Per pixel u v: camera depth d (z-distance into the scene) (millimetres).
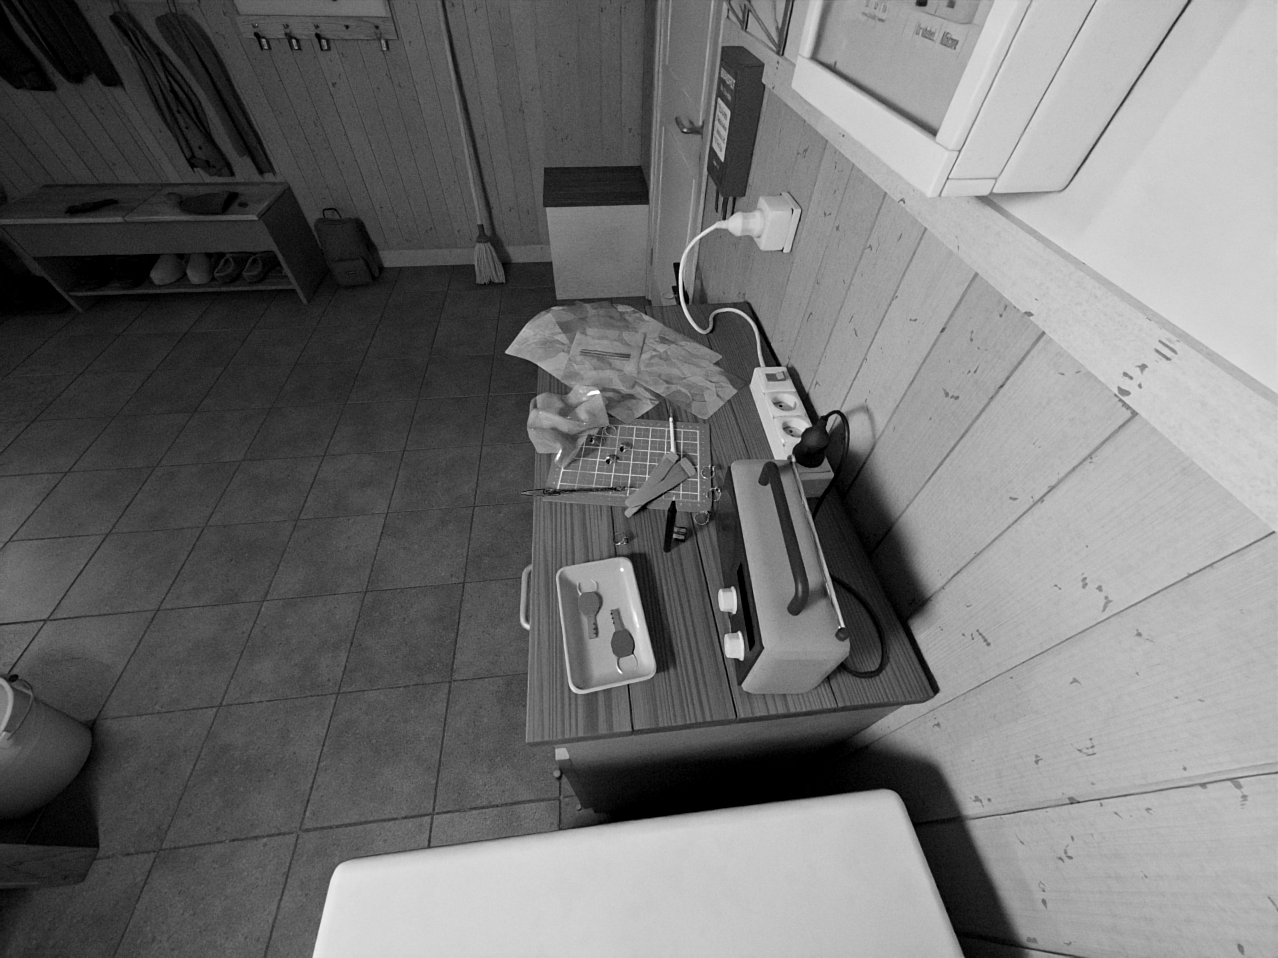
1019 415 414
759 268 983
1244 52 266
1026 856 440
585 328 950
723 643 555
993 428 441
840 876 432
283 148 2350
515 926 408
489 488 1776
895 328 568
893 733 639
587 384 843
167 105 2105
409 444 1914
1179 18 292
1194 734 308
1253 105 264
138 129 2243
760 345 918
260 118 2255
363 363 2239
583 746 567
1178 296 301
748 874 432
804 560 474
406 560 1579
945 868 550
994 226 414
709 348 922
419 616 1457
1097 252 345
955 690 513
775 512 511
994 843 476
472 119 2338
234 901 1045
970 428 473
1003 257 408
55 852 1014
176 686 1322
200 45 1997
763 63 866
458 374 2198
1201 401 284
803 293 797
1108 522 349
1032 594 414
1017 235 394
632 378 854
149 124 2234
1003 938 481
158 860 1087
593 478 707
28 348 2269
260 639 1407
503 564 1575
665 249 2068
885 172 553
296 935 1012
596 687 501
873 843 448
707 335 951
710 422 791
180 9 1970
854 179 630
